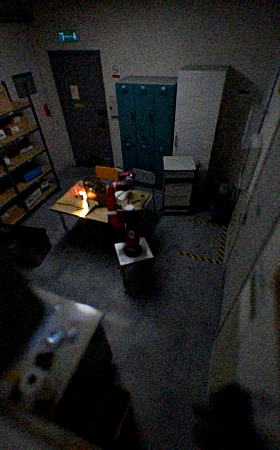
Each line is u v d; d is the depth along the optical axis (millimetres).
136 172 3296
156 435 1742
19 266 3026
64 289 2736
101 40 3325
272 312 905
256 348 992
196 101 2965
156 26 2984
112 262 3020
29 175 3682
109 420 1814
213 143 3427
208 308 2491
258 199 1716
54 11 3302
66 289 2735
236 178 3953
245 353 1134
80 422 1640
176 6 2786
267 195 1459
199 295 2612
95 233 3450
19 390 1242
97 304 2574
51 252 3193
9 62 3329
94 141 4539
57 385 1252
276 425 669
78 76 3799
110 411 1856
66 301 1632
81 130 4481
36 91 3883
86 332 1463
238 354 1257
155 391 1950
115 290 2701
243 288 1512
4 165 3132
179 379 2009
